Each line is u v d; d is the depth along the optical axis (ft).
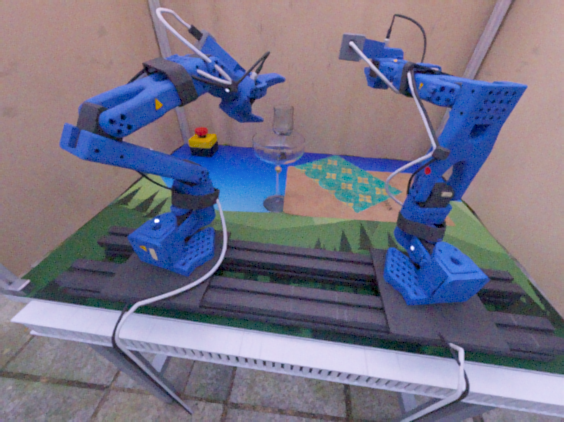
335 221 1.607
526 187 1.349
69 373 2.809
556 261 1.168
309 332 1.000
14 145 1.097
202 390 2.726
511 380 0.894
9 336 3.117
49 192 1.269
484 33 1.726
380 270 1.099
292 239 1.450
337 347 0.965
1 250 1.091
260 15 1.863
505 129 1.548
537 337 0.893
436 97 0.827
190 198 1.025
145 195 1.771
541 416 2.653
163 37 1.960
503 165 1.547
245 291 1.025
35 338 3.109
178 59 0.836
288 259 1.156
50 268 1.212
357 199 1.821
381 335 0.964
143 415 2.531
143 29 1.844
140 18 1.802
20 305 3.464
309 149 2.511
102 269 1.068
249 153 2.456
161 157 0.806
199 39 1.087
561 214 1.172
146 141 1.987
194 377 2.824
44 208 1.253
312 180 2.041
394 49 1.261
